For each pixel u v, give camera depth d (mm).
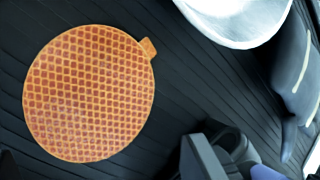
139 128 158
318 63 249
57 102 123
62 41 117
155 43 151
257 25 171
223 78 193
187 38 164
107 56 133
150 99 157
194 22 125
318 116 313
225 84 197
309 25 274
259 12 178
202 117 190
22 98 112
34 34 108
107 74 136
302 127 292
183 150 96
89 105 134
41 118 119
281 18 174
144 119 158
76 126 132
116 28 132
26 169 120
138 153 163
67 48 119
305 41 213
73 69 124
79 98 130
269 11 177
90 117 136
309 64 229
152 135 167
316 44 300
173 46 158
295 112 250
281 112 274
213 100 193
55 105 123
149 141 166
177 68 164
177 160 188
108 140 147
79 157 138
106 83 137
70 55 121
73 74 125
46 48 113
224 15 169
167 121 171
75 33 120
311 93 248
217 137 172
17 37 104
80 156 138
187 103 178
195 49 169
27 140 117
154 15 144
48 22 110
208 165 78
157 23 148
